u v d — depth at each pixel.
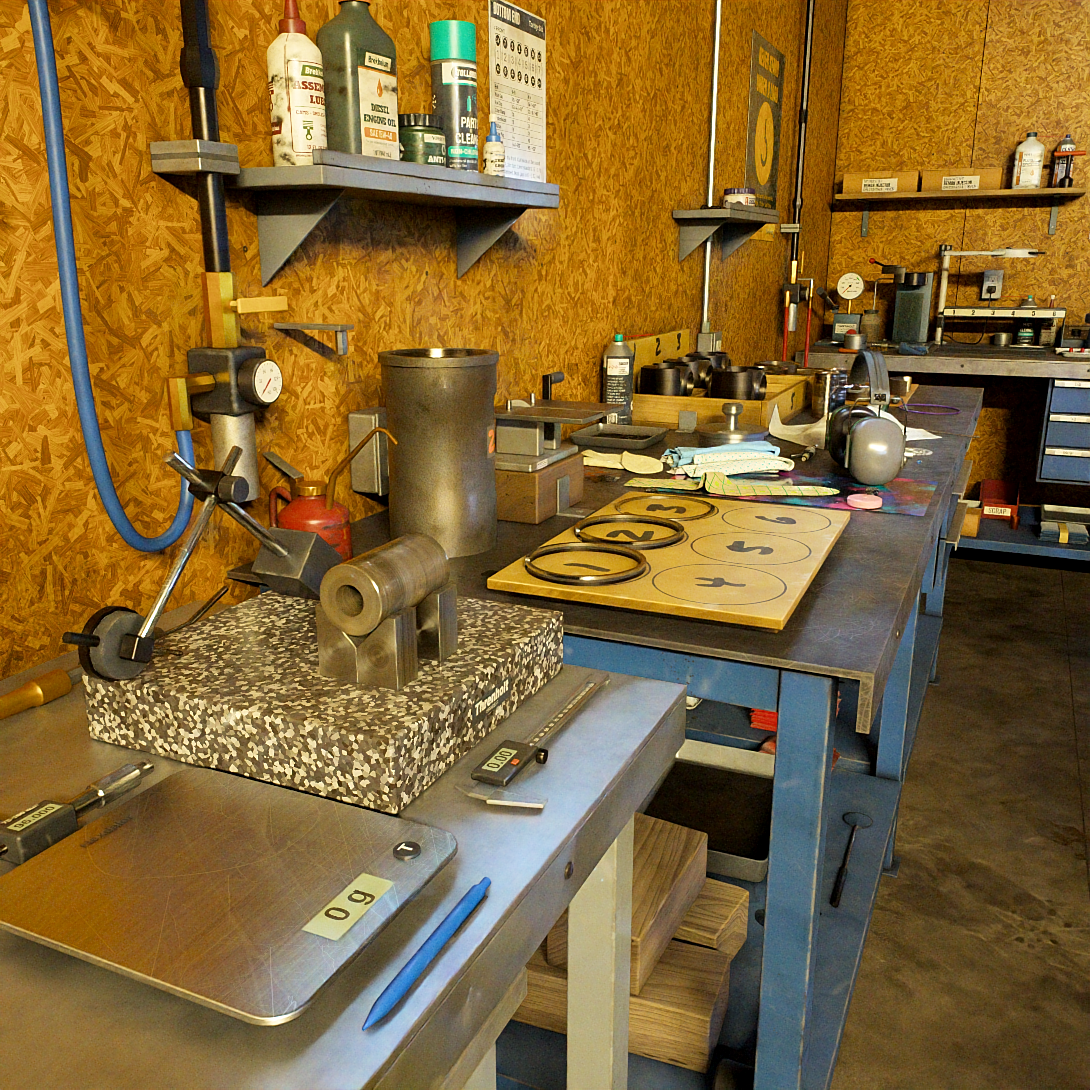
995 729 2.827
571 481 1.531
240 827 0.677
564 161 1.975
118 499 0.976
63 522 1.015
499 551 1.311
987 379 4.475
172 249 1.103
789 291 3.690
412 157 1.347
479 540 1.300
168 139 1.081
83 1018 0.536
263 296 1.242
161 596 0.810
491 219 1.604
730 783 2.091
